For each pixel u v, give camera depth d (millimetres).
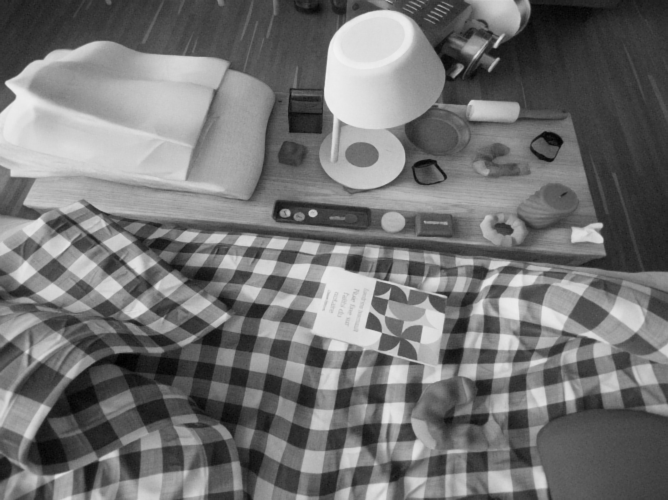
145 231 694
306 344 570
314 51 1681
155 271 592
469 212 821
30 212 1326
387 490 489
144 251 613
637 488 460
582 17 1769
